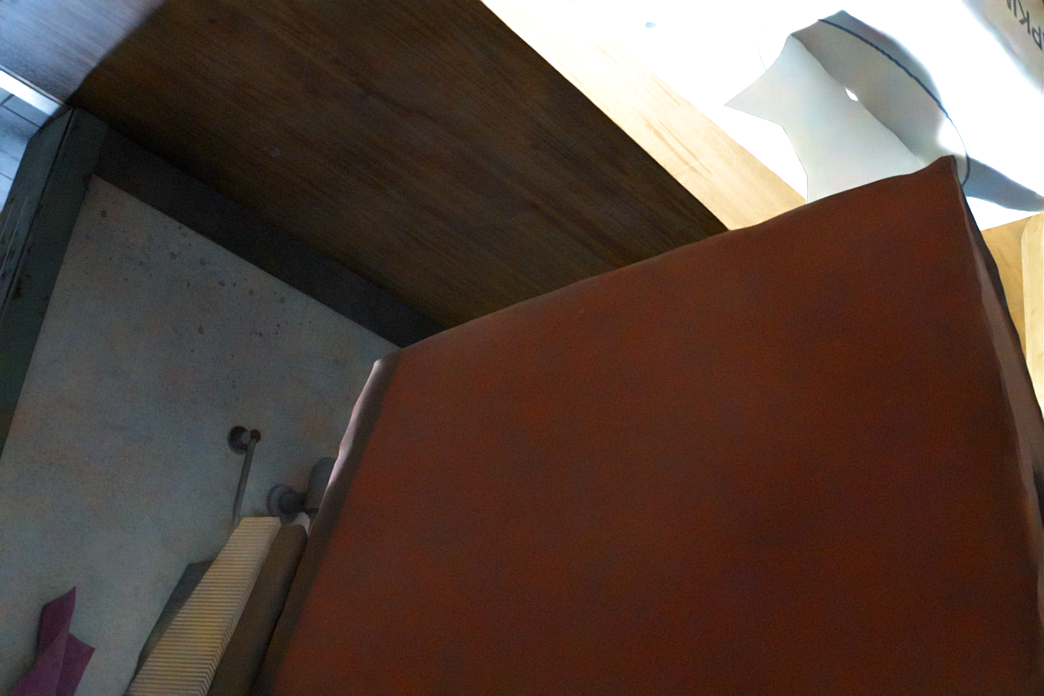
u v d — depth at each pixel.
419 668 0.075
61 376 1.778
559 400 0.088
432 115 1.793
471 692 0.071
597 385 0.088
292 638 0.083
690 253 0.094
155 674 0.080
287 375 2.100
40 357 1.757
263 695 0.080
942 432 0.068
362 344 2.242
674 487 0.076
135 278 1.909
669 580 0.070
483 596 0.077
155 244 1.950
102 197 1.890
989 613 0.057
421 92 1.747
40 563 1.691
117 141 1.922
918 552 0.062
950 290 0.076
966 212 0.090
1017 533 0.059
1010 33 0.355
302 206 2.066
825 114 0.370
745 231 0.093
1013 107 0.373
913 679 0.057
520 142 1.827
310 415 2.119
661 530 0.073
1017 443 0.064
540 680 0.069
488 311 2.321
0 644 1.617
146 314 1.912
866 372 0.075
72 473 1.760
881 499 0.067
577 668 0.068
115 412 1.835
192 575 1.841
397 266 2.211
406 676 0.075
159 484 1.868
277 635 0.084
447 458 0.090
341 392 2.182
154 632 1.793
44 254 1.779
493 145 1.842
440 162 1.900
